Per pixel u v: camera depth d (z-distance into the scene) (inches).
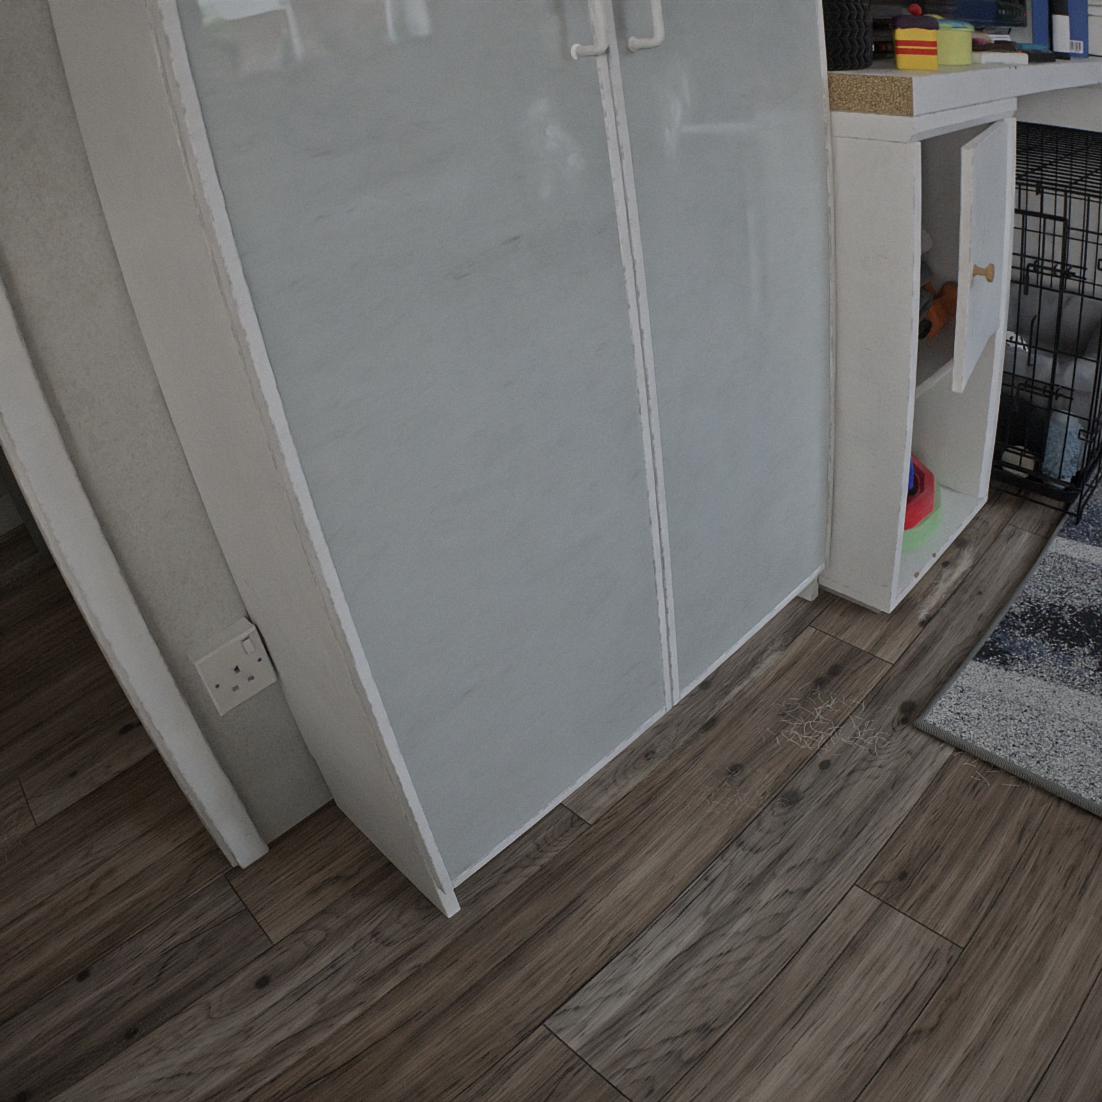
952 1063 28.58
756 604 47.41
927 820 38.90
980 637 48.63
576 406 32.16
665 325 34.04
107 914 41.02
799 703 47.14
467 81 23.86
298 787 44.55
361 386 25.48
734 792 42.82
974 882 35.39
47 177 25.99
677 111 30.23
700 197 32.83
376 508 27.47
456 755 34.30
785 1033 31.55
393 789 33.61
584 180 28.46
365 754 34.23
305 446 24.86
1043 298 73.24
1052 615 48.20
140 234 25.41
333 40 20.51
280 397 23.72
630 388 33.90
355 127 22.07
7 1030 34.78
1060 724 41.19
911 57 36.13
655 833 41.56
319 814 45.70
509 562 32.58
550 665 36.45
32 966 38.20
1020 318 75.39
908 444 44.31
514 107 25.37
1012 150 43.72
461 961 37.04
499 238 26.96
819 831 39.80
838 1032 31.05
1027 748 40.46
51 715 56.05
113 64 20.67
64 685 58.83
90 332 29.43
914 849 37.71
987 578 52.98
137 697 35.64
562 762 39.61
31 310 27.47
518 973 36.14
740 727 46.47
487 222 26.40
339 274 23.57
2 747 53.71
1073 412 58.30
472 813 36.33
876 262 39.84
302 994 36.31
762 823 40.88
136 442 32.37
